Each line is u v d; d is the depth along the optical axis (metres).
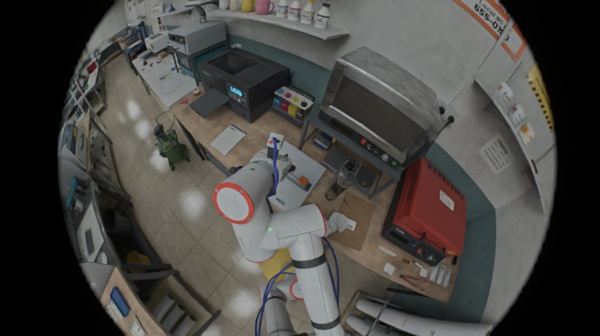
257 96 0.938
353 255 0.772
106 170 1.004
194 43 0.880
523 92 0.243
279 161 0.424
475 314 0.321
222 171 1.637
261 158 0.382
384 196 0.993
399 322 0.636
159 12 1.000
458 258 0.822
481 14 0.207
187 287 1.016
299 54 0.996
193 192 1.534
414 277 0.731
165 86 1.128
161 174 1.516
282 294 0.570
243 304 1.093
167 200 1.399
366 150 0.765
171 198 1.425
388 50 0.677
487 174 0.674
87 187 0.488
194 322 0.693
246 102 0.907
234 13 0.661
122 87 2.066
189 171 1.637
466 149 0.720
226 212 0.252
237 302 1.089
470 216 0.957
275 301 0.501
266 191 0.303
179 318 0.669
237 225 0.264
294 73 1.142
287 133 1.091
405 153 0.602
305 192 0.885
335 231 0.822
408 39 0.569
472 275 0.599
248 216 0.247
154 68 1.273
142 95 2.055
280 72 0.979
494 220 0.675
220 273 1.202
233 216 0.252
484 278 0.470
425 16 0.425
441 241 0.630
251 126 1.065
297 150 1.011
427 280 0.722
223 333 0.853
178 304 0.749
